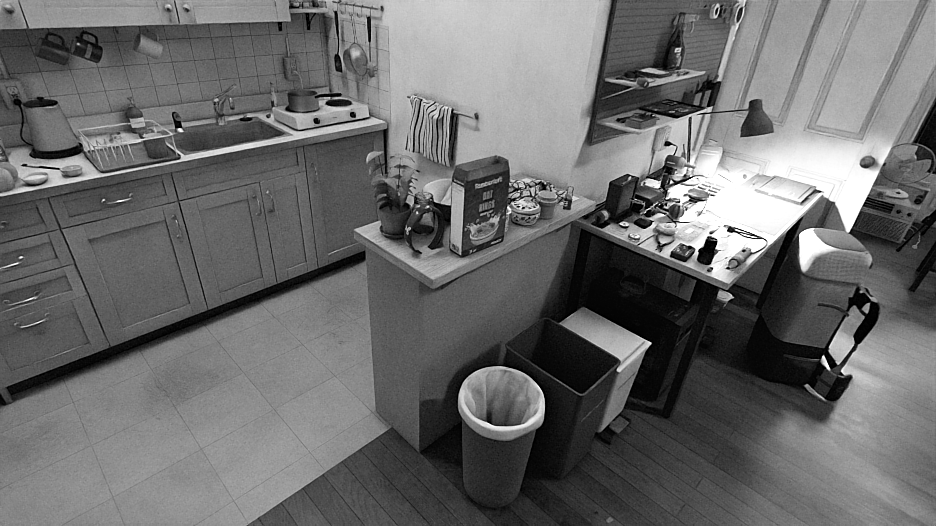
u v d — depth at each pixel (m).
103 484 1.826
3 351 2.019
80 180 1.949
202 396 2.211
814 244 2.193
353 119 2.841
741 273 1.883
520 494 1.884
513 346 1.912
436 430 2.045
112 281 2.206
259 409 2.165
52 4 1.921
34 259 1.971
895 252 3.807
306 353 2.486
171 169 2.160
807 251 2.210
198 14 2.271
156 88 2.539
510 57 2.133
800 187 2.634
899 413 2.353
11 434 1.989
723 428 2.216
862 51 2.439
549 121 2.100
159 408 2.140
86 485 1.820
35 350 2.099
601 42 1.893
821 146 2.681
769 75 2.741
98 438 1.994
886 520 1.873
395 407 2.033
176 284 2.416
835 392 2.360
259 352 2.473
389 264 1.686
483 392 1.797
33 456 1.909
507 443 1.613
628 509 1.855
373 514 1.784
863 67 2.456
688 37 2.351
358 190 2.977
